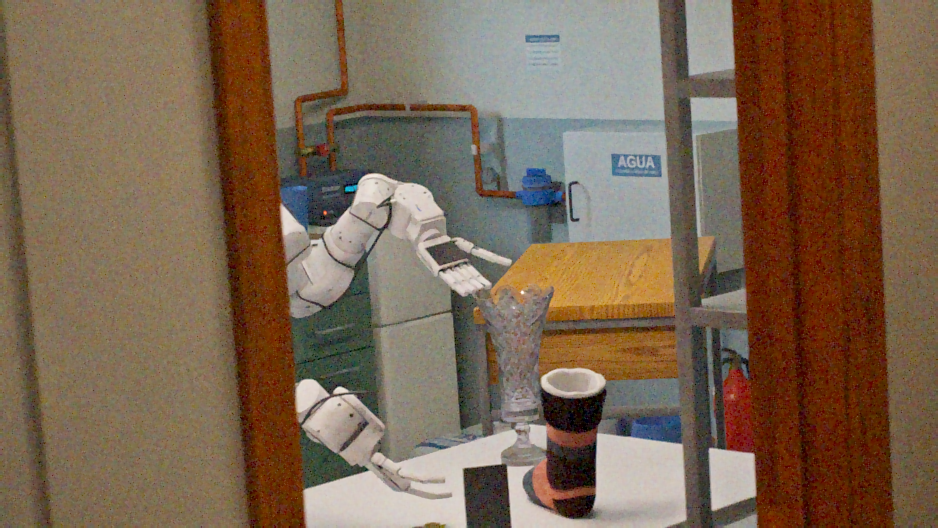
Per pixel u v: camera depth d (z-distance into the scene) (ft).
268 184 8.113
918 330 11.102
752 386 11.072
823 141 10.567
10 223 7.475
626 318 18.284
